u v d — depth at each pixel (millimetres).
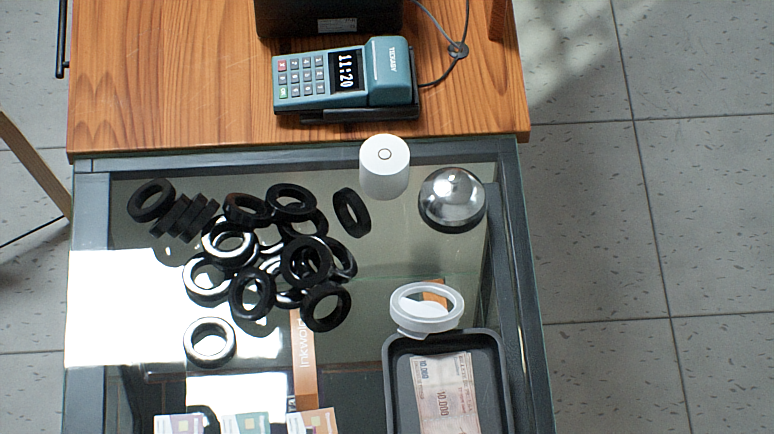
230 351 1749
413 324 1739
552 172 3043
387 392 1717
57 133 3068
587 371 2817
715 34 3233
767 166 3061
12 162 3030
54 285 2888
